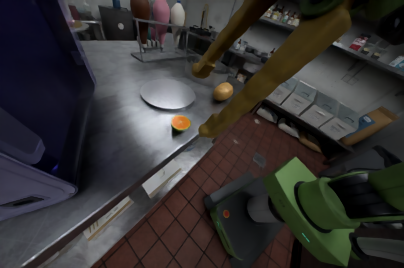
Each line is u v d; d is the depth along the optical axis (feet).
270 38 5.956
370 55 3.878
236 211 2.409
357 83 4.490
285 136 6.297
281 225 2.622
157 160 0.735
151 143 0.810
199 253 2.277
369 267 1.359
